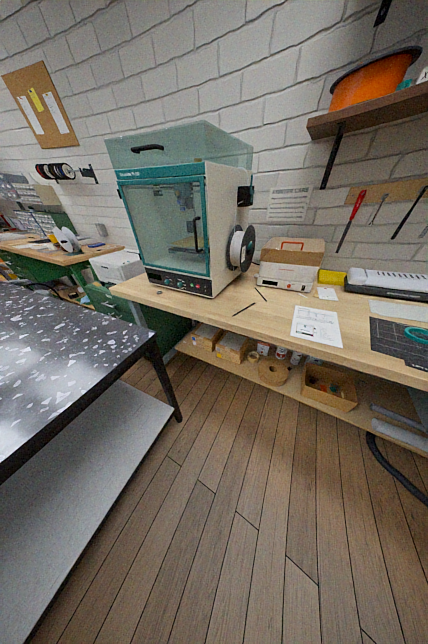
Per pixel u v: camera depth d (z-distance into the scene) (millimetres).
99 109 1125
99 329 725
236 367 1284
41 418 444
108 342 658
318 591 731
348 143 735
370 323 594
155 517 866
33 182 1653
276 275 795
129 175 614
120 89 1016
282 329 584
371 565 776
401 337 537
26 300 947
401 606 725
